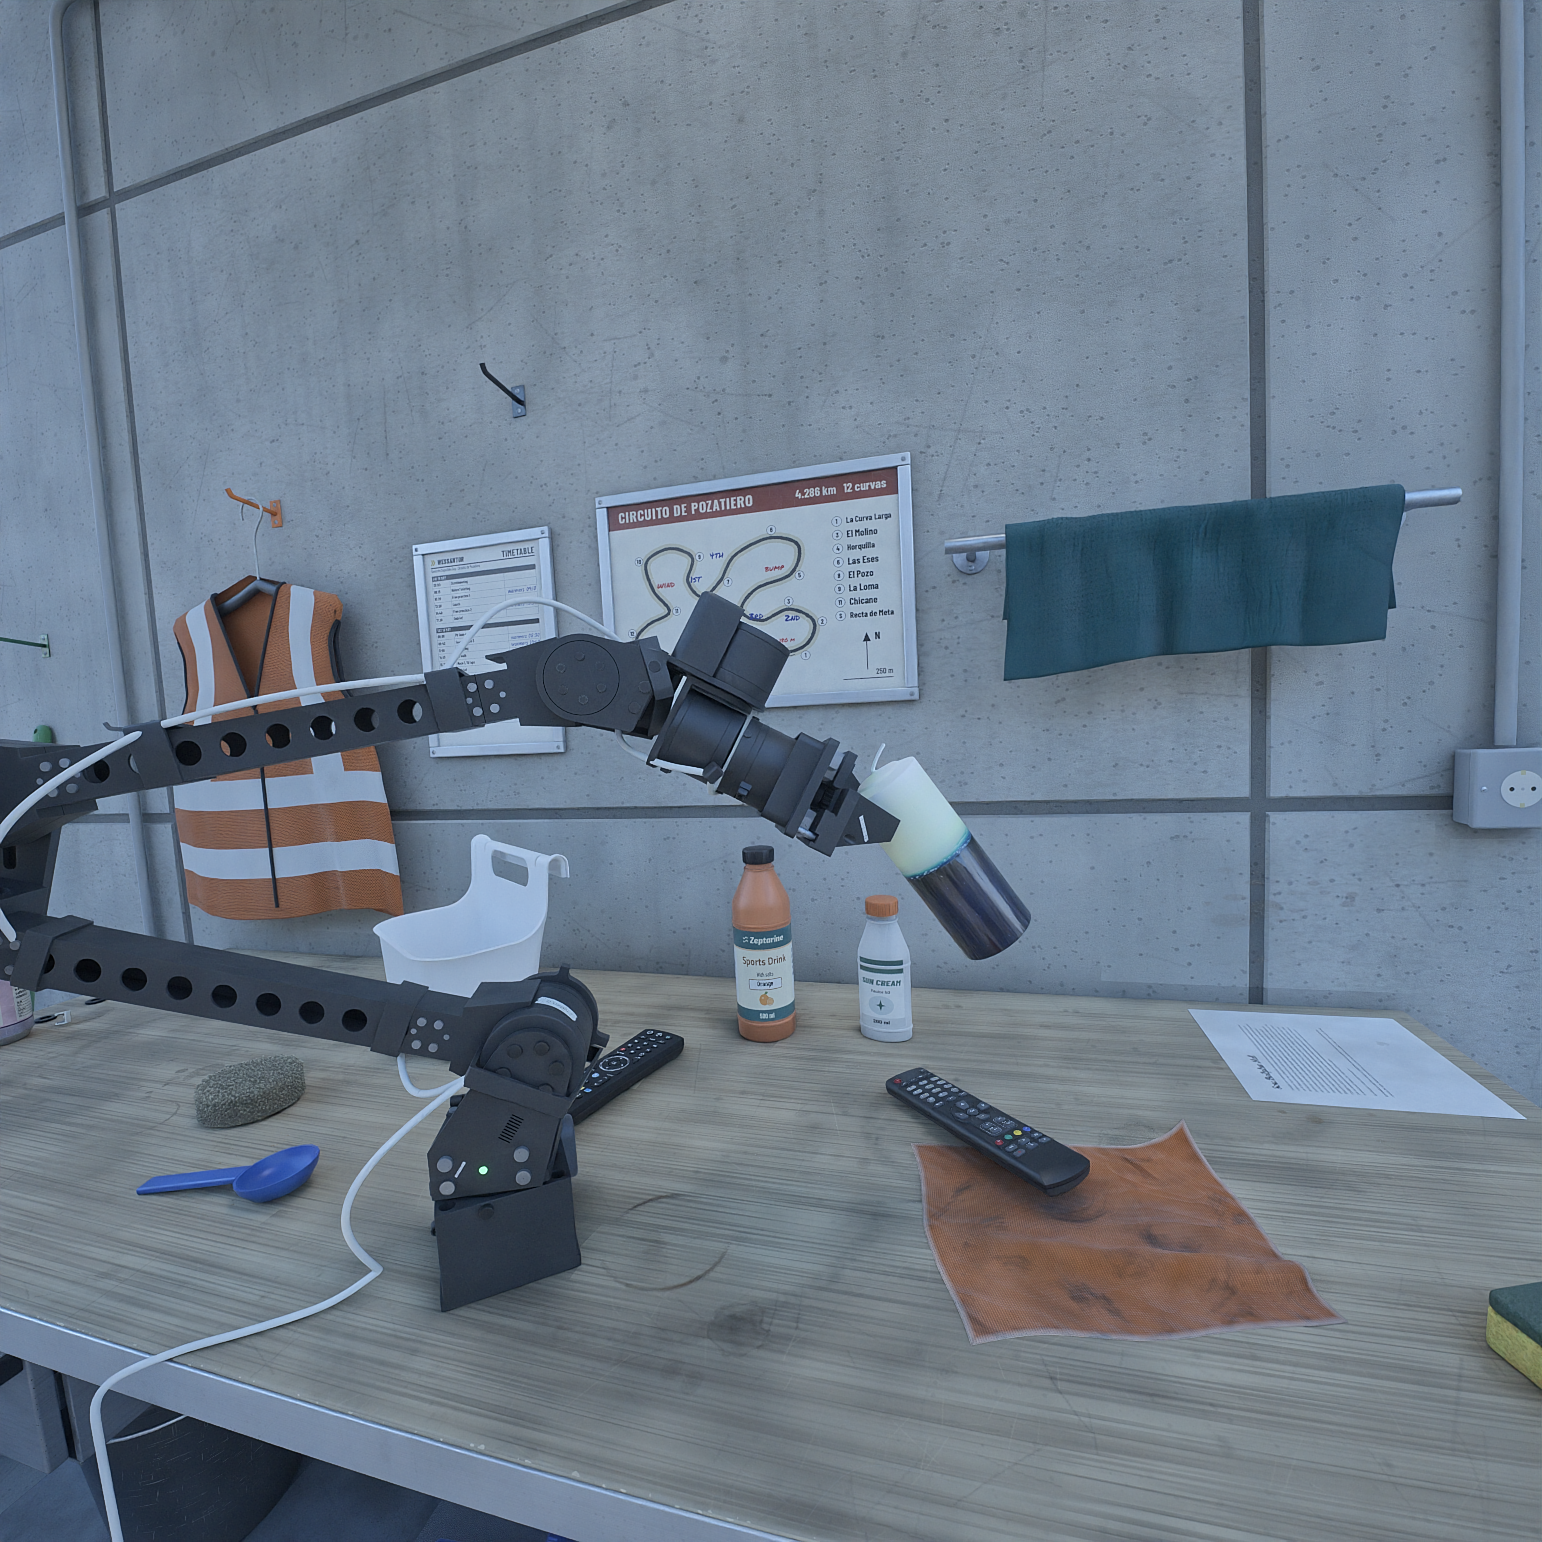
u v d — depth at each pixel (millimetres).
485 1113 456
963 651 892
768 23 883
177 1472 818
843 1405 376
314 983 464
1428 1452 331
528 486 1032
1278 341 772
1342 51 730
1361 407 757
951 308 858
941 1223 506
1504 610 725
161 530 1232
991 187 834
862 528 905
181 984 470
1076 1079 692
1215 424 796
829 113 874
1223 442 795
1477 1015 780
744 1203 540
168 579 1238
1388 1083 650
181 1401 419
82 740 1336
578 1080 473
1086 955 886
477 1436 367
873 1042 794
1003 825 899
